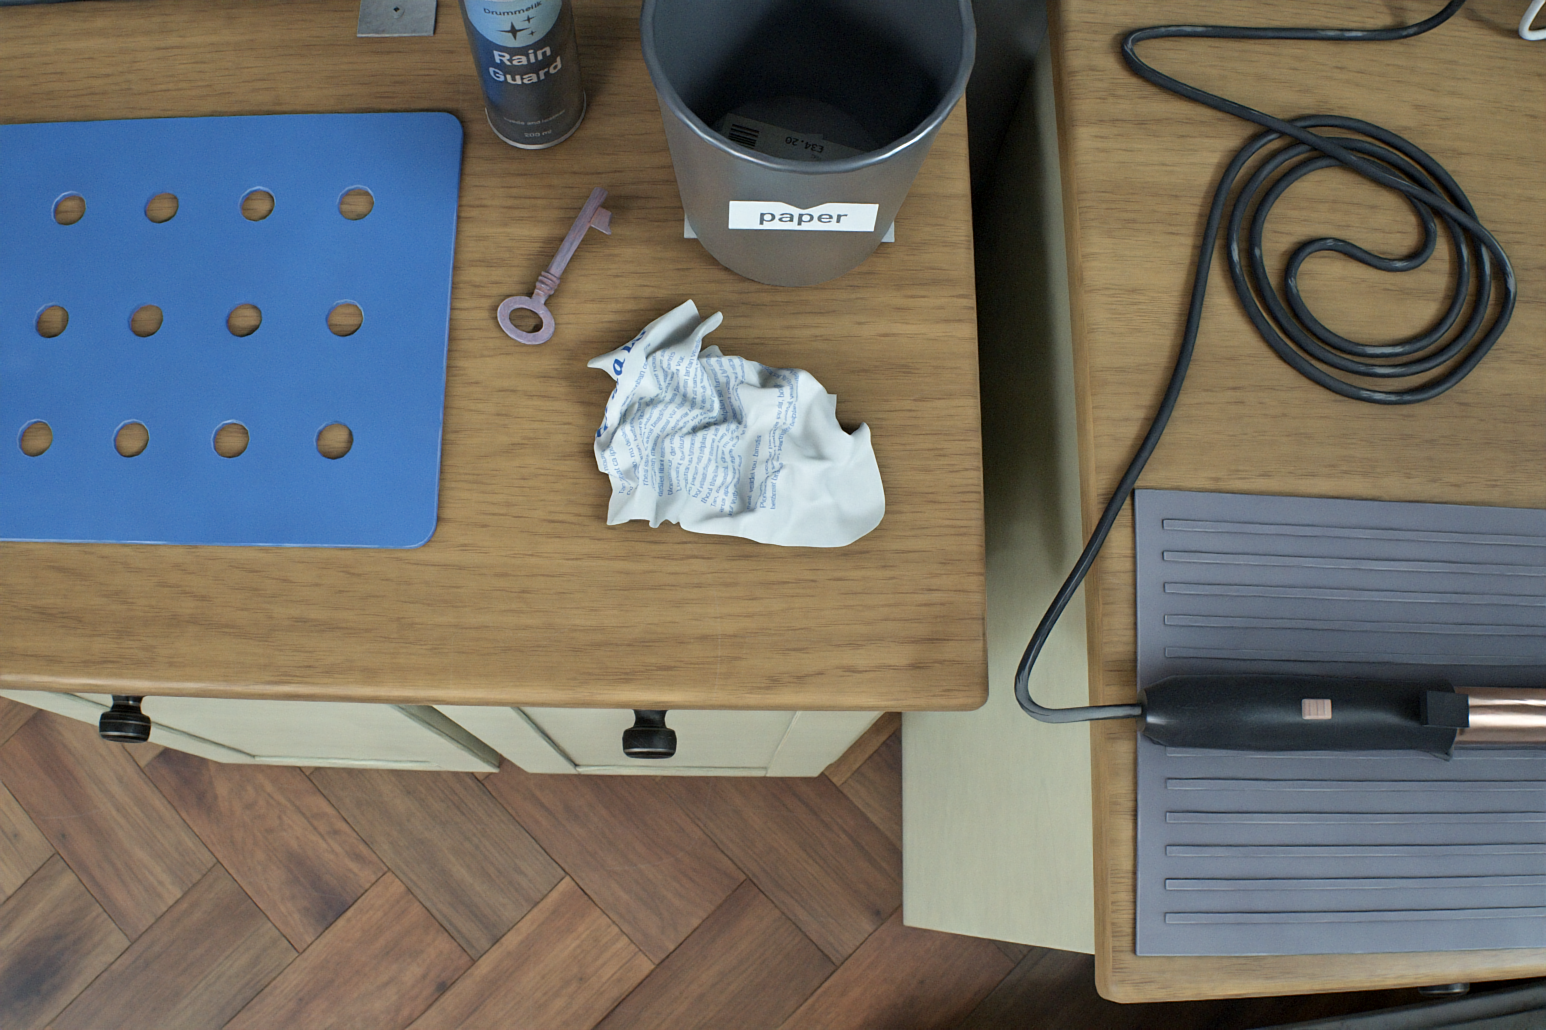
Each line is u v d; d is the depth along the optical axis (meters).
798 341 0.717
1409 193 0.692
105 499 0.686
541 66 0.667
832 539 0.687
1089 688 0.659
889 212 0.668
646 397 0.700
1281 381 0.675
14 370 0.701
